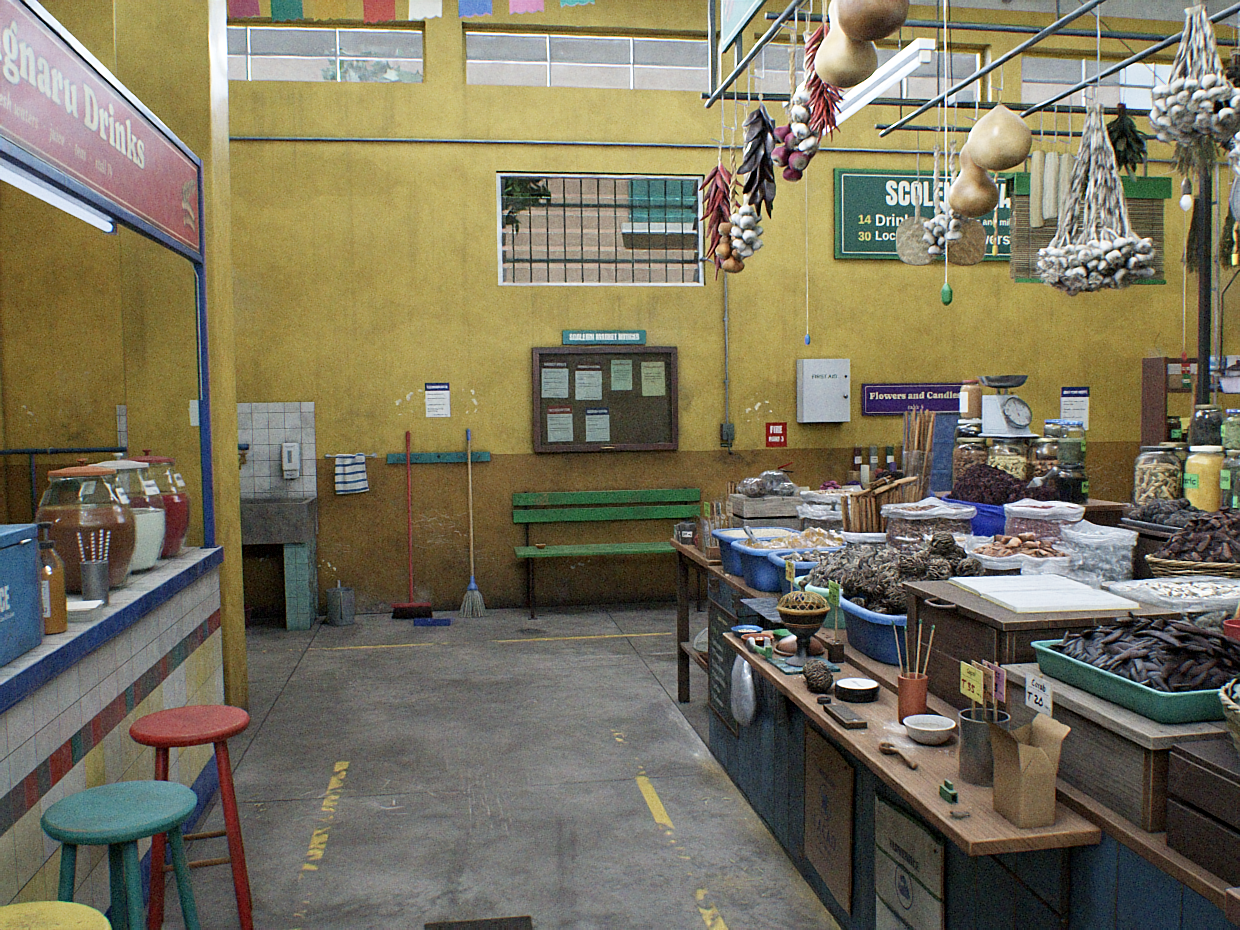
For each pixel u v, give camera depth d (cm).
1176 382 540.5
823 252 798.0
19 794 227.1
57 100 262.4
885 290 807.0
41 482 725.8
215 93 474.9
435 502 766.9
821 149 790.0
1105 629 200.3
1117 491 846.3
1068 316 830.7
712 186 430.6
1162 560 272.3
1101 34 369.3
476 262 760.6
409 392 759.3
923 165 805.5
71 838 215.1
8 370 718.1
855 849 287.9
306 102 736.4
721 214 430.6
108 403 729.3
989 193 405.7
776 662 288.5
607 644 658.5
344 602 724.1
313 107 737.3
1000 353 824.1
